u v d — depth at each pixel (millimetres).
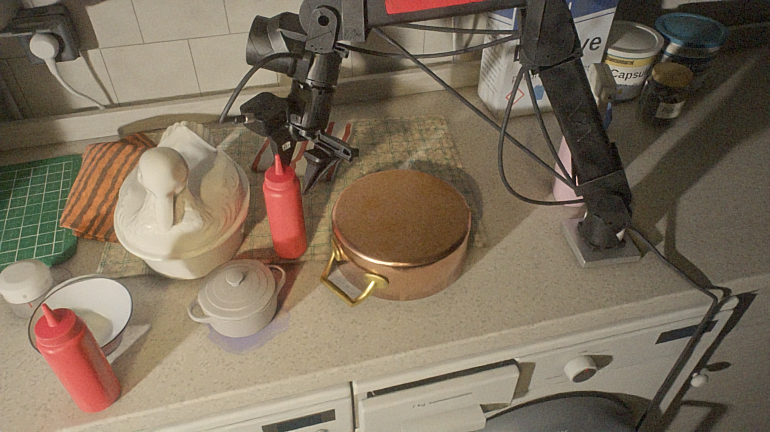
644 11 1282
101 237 909
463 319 810
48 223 940
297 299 835
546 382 917
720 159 1067
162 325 803
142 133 1098
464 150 1086
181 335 791
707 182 1021
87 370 657
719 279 863
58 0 975
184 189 776
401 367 789
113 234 910
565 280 861
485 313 818
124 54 1061
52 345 617
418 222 830
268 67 736
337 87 1167
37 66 1038
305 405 788
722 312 913
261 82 1165
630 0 1254
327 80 739
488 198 990
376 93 1199
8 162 1058
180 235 771
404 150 1078
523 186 1013
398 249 793
